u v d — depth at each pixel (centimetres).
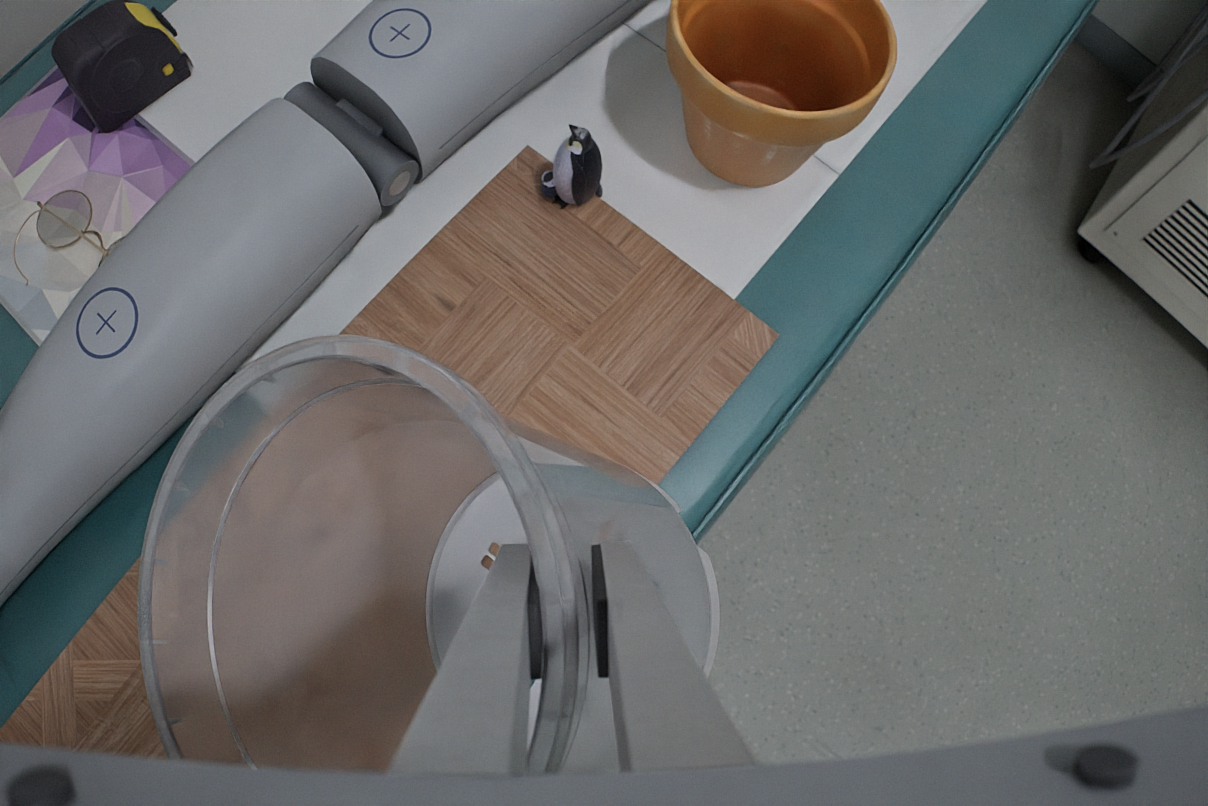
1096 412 140.1
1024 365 141.3
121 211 61.2
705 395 60.7
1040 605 130.4
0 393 56.9
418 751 11.1
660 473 59.0
